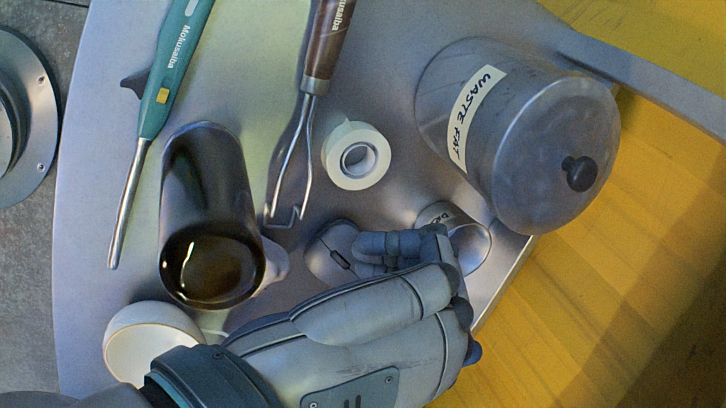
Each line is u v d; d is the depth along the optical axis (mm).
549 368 416
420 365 172
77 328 384
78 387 422
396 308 165
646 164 371
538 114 273
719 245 298
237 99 336
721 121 250
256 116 349
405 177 428
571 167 285
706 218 309
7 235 1076
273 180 383
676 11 367
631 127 381
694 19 347
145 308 357
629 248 401
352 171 389
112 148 316
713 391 280
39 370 1361
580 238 458
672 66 348
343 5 300
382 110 384
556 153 295
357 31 340
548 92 269
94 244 349
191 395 125
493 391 505
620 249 410
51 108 934
